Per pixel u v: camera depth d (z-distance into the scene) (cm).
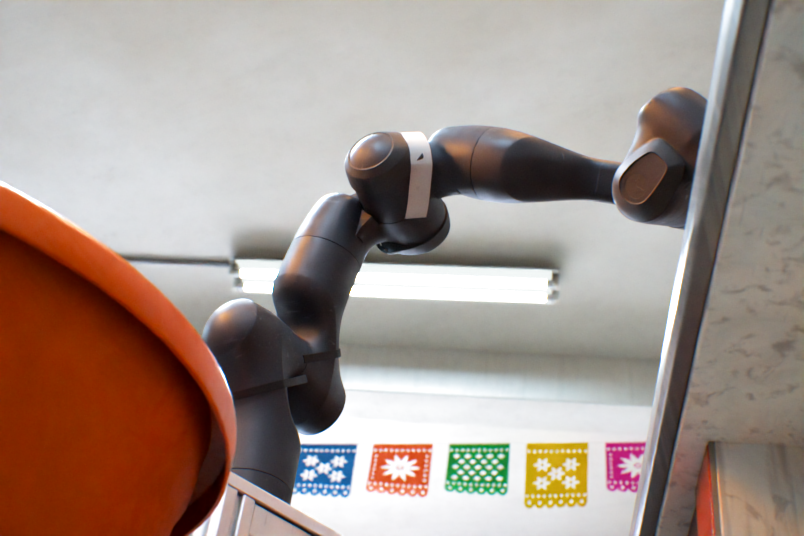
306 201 409.2
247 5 346.0
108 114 387.4
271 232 424.2
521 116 367.3
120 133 393.6
